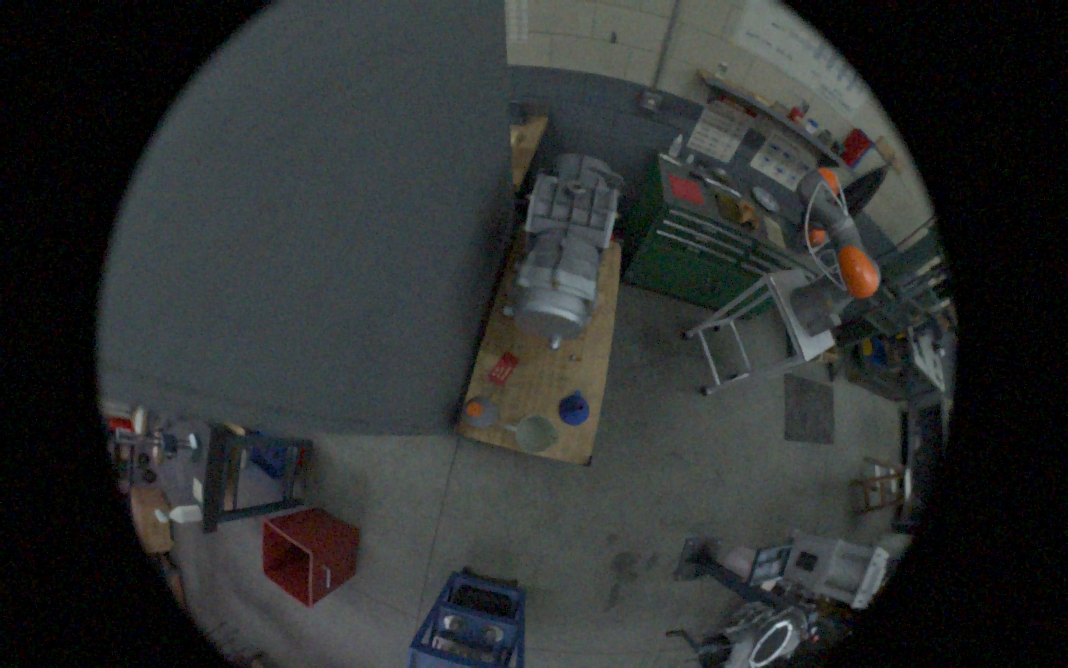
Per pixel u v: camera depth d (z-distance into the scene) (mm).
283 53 74
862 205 710
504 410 850
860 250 467
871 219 763
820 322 753
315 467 1482
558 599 1247
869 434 1414
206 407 117
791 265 1042
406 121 268
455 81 320
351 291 292
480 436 825
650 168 1380
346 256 265
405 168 313
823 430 1491
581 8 590
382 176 275
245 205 121
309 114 137
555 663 1059
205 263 102
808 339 815
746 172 1125
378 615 1152
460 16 225
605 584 1272
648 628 1127
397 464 1519
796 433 1508
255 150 107
